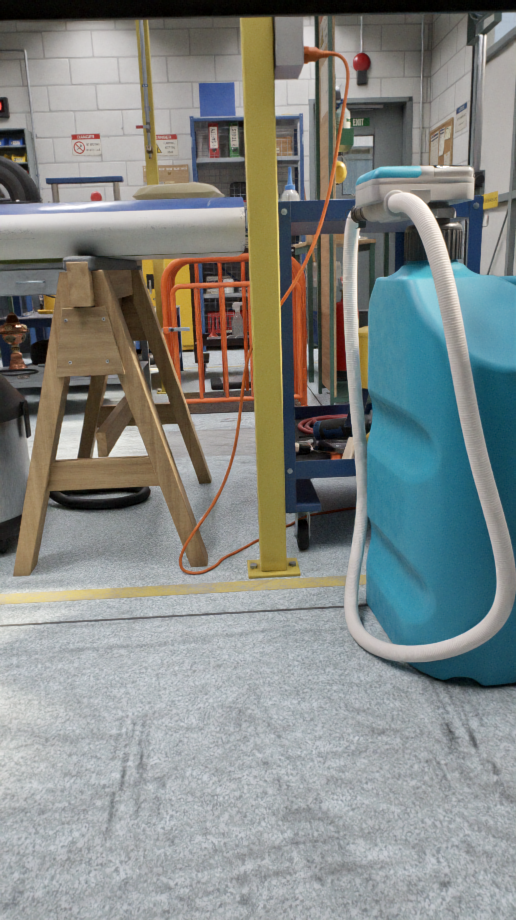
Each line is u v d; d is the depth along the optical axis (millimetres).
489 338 1016
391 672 1189
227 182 5960
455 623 1110
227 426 3080
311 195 6017
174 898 775
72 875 809
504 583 1006
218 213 1430
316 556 1673
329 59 2963
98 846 849
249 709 1103
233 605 1444
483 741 1010
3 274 3136
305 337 3349
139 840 856
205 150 5882
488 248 4882
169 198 1621
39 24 5568
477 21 1977
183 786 943
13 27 5565
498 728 1037
